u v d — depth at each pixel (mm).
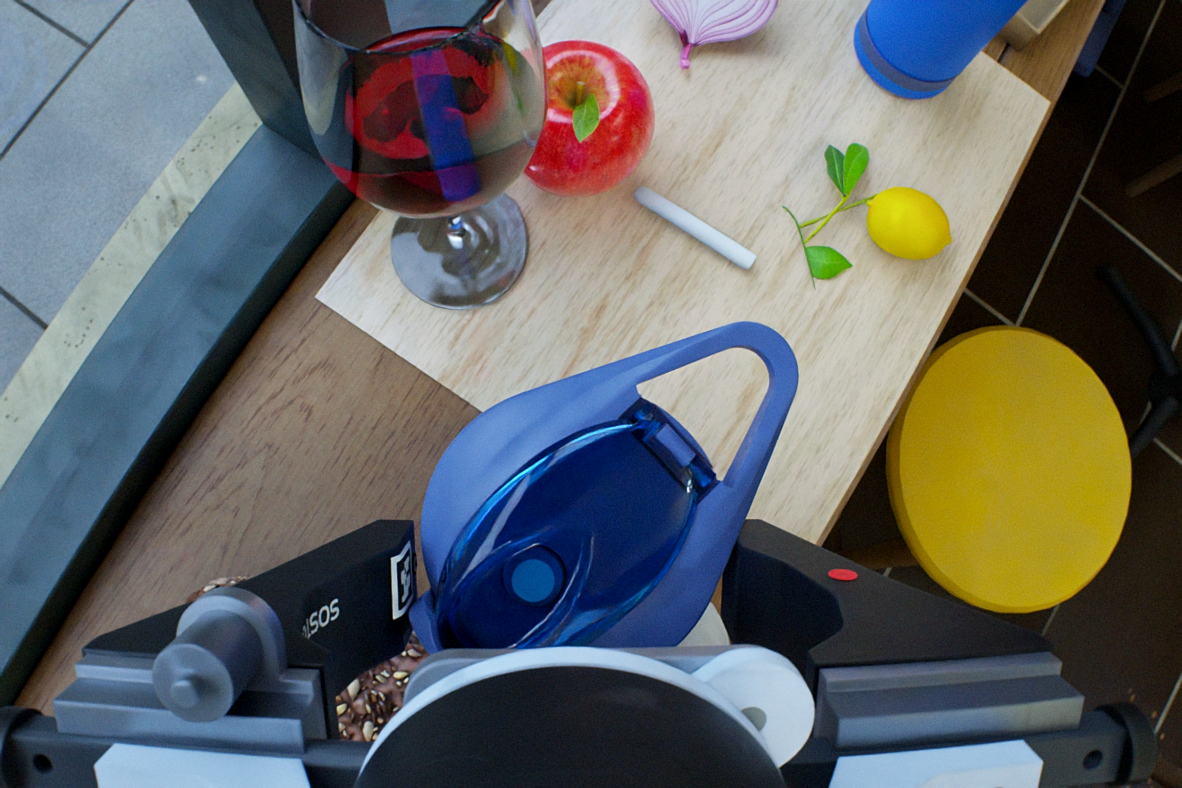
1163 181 1371
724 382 439
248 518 413
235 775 101
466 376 430
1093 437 797
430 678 99
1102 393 805
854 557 976
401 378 429
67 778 107
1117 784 110
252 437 419
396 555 176
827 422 440
